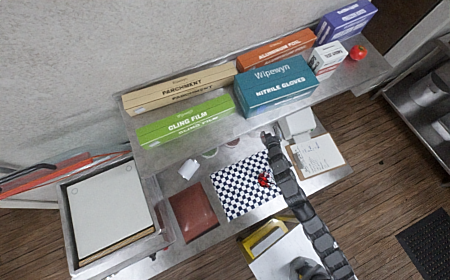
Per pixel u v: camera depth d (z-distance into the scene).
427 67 2.446
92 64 0.573
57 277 1.780
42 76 0.540
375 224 1.970
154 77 0.723
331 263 0.577
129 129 0.693
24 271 1.793
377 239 1.923
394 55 1.910
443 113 2.196
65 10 0.434
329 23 0.743
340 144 2.262
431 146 2.057
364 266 1.841
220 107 0.667
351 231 1.945
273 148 0.681
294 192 0.573
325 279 0.826
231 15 0.632
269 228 1.745
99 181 0.966
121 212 0.918
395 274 1.822
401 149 2.251
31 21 0.425
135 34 0.550
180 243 1.089
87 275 0.814
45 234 1.900
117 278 1.029
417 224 1.969
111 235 0.884
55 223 1.935
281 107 0.732
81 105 0.690
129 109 0.668
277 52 0.753
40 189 1.086
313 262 1.026
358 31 0.846
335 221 1.975
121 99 0.727
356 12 0.758
